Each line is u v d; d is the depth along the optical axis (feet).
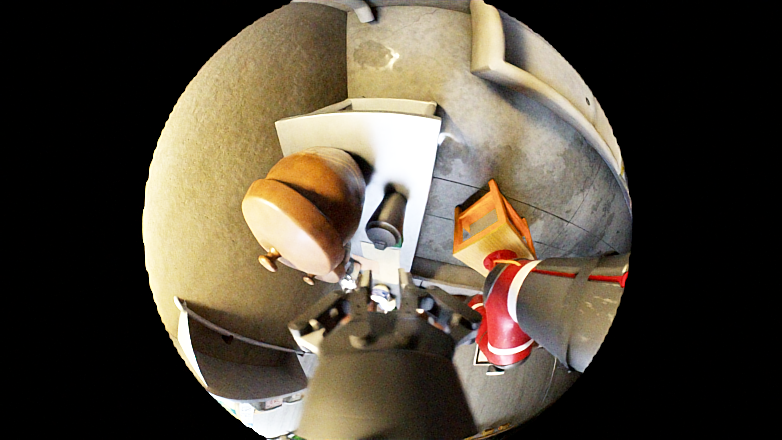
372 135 1.163
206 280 0.853
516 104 1.696
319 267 0.965
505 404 2.666
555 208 2.657
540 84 0.513
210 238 0.920
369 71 2.043
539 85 0.526
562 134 1.541
